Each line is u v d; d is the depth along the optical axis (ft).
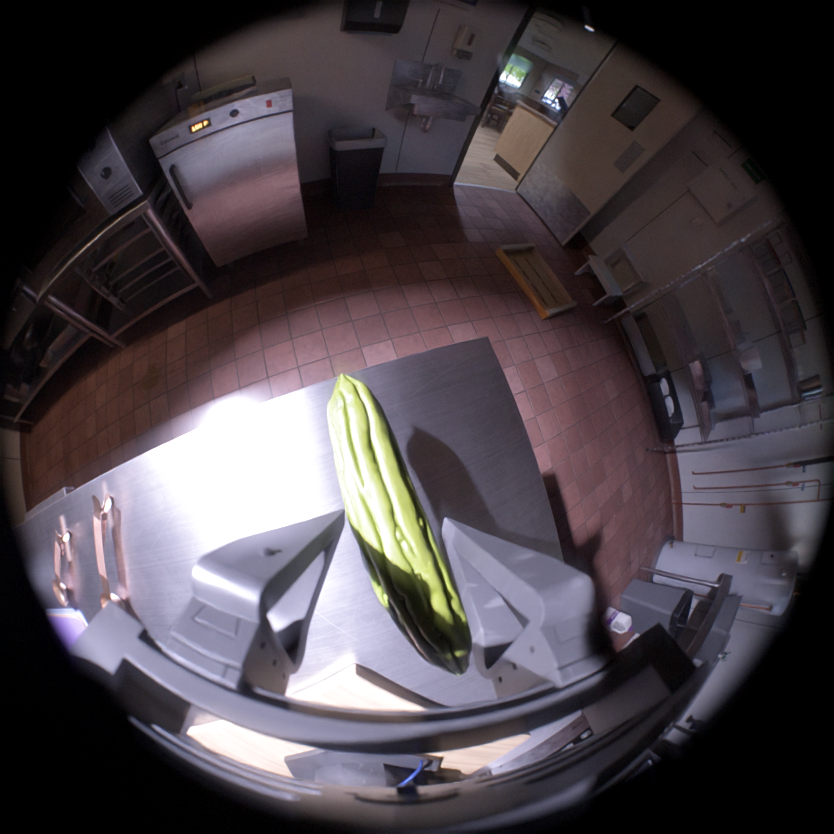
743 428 2.621
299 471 0.580
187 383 2.974
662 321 4.443
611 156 2.617
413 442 0.659
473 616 0.233
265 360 3.370
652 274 4.149
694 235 2.435
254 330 3.395
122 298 2.084
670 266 3.524
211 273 3.339
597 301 5.233
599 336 5.213
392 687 0.472
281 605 0.197
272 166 1.876
